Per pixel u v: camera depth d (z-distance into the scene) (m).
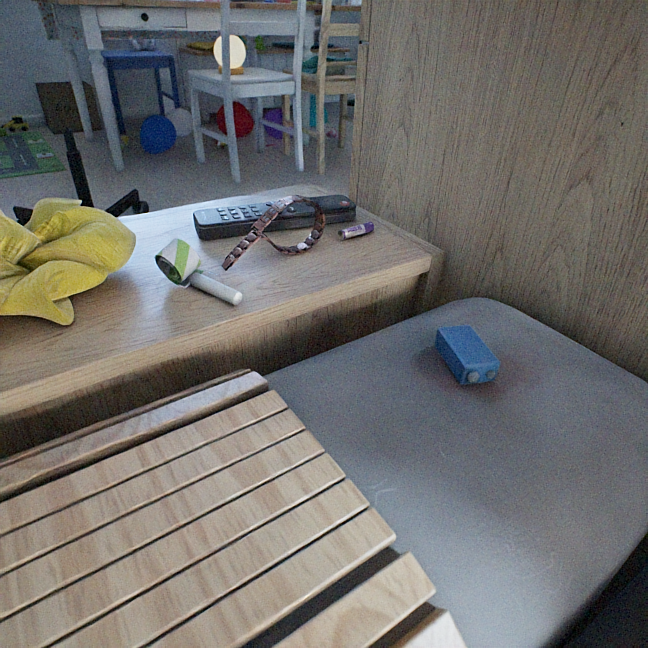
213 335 0.353
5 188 2.178
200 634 0.182
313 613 0.197
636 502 0.276
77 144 2.850
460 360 0.311
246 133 3.085
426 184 0.507
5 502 0.227
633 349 0.374
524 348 0.358
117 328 0.342
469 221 0.473
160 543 0.212
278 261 0.436
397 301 0.481
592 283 0.386
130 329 0.341
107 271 0.379
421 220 0.529
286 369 0.342
